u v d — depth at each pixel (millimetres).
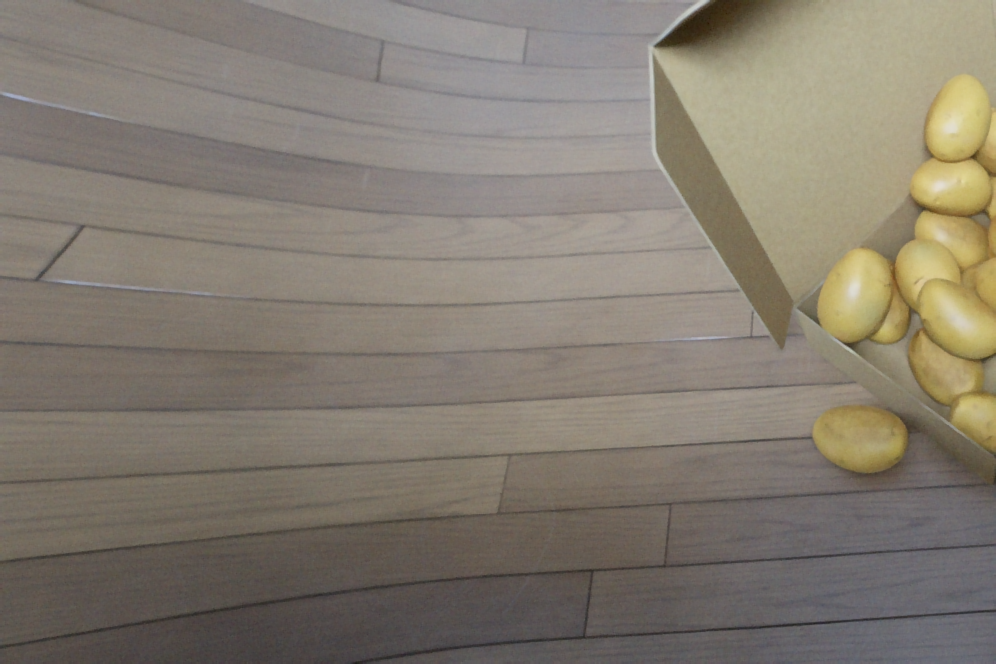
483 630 544
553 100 772
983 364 646
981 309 550
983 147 619
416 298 664
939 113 556
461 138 745
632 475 597
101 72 734
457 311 660
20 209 677
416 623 546
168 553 571
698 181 420
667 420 619
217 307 652
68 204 682
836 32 477
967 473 604
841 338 578
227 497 586
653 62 383
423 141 740
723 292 674
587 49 805
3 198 680
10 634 554
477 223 702
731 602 556
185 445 603
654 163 738
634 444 609
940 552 576
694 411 623
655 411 622
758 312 488
